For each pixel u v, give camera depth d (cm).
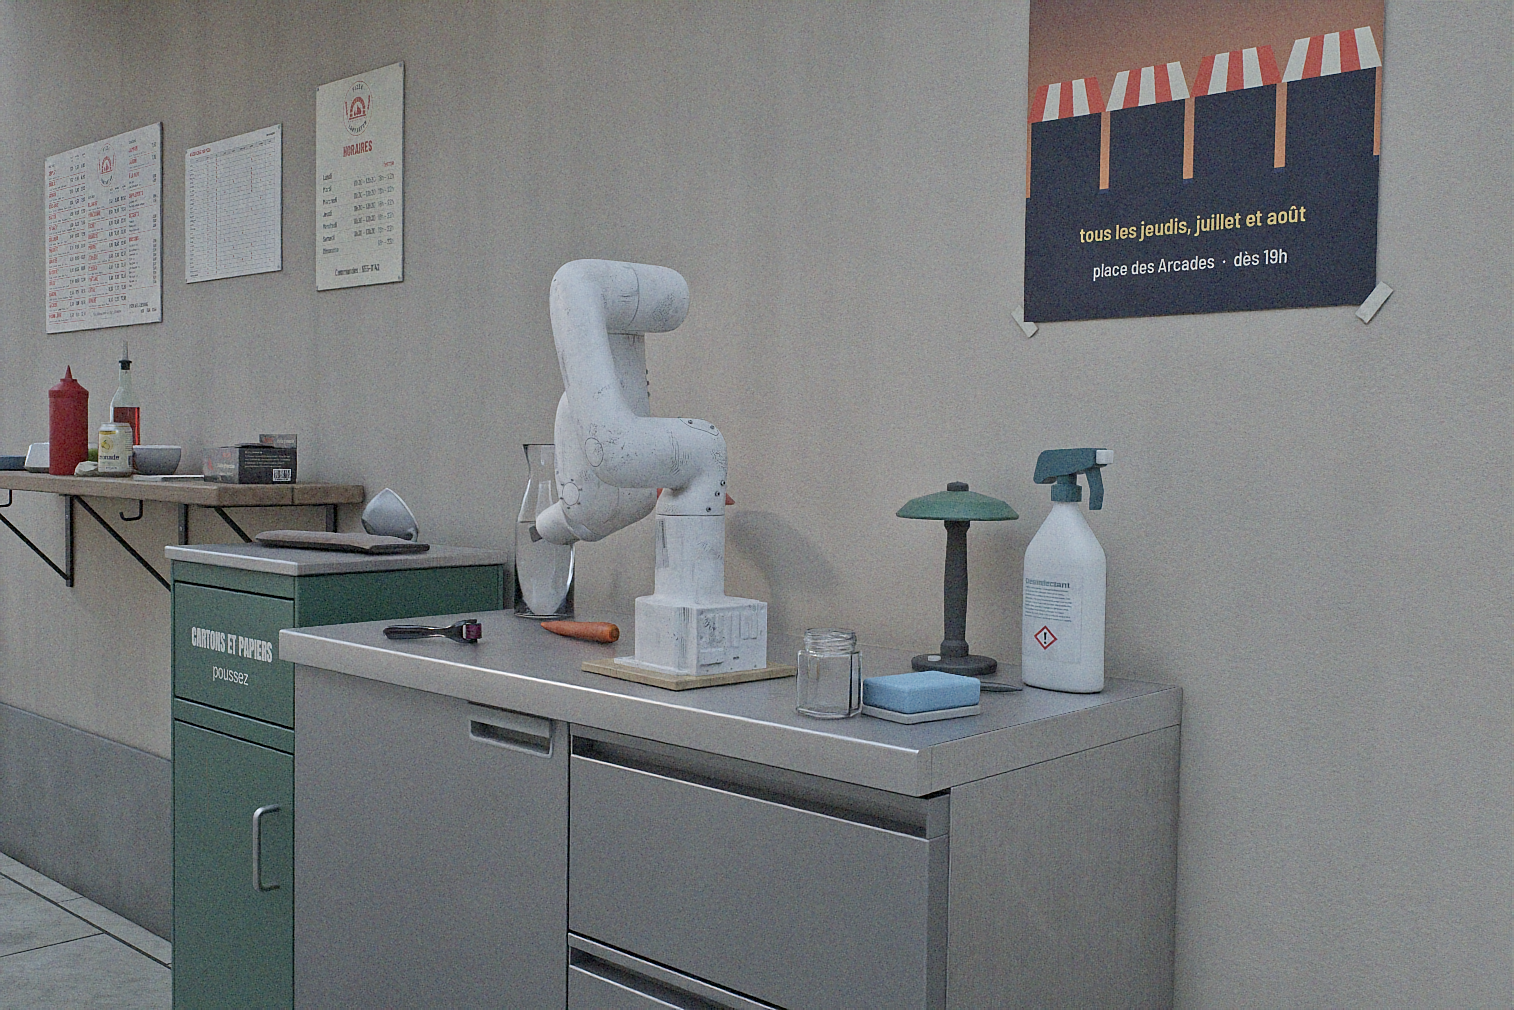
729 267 210.7
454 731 177.5
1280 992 156.8
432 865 181.3
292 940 219.9
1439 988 145.6
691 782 149.7
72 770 370.1
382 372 272.7
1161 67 163.9
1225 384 159.7
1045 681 159.7
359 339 277.8
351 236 278.0
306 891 202.2
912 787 127.4
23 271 389.2
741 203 208.8
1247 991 159.3
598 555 231.7
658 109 220.2
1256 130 156.4
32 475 311.7
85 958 324.0
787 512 204.0
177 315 328.9
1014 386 178.2
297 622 217.0
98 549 360.3
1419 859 146.7
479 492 252.8
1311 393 153.2
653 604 162.3
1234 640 159.6
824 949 137.6
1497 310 140.7
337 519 284.5
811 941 138.7
